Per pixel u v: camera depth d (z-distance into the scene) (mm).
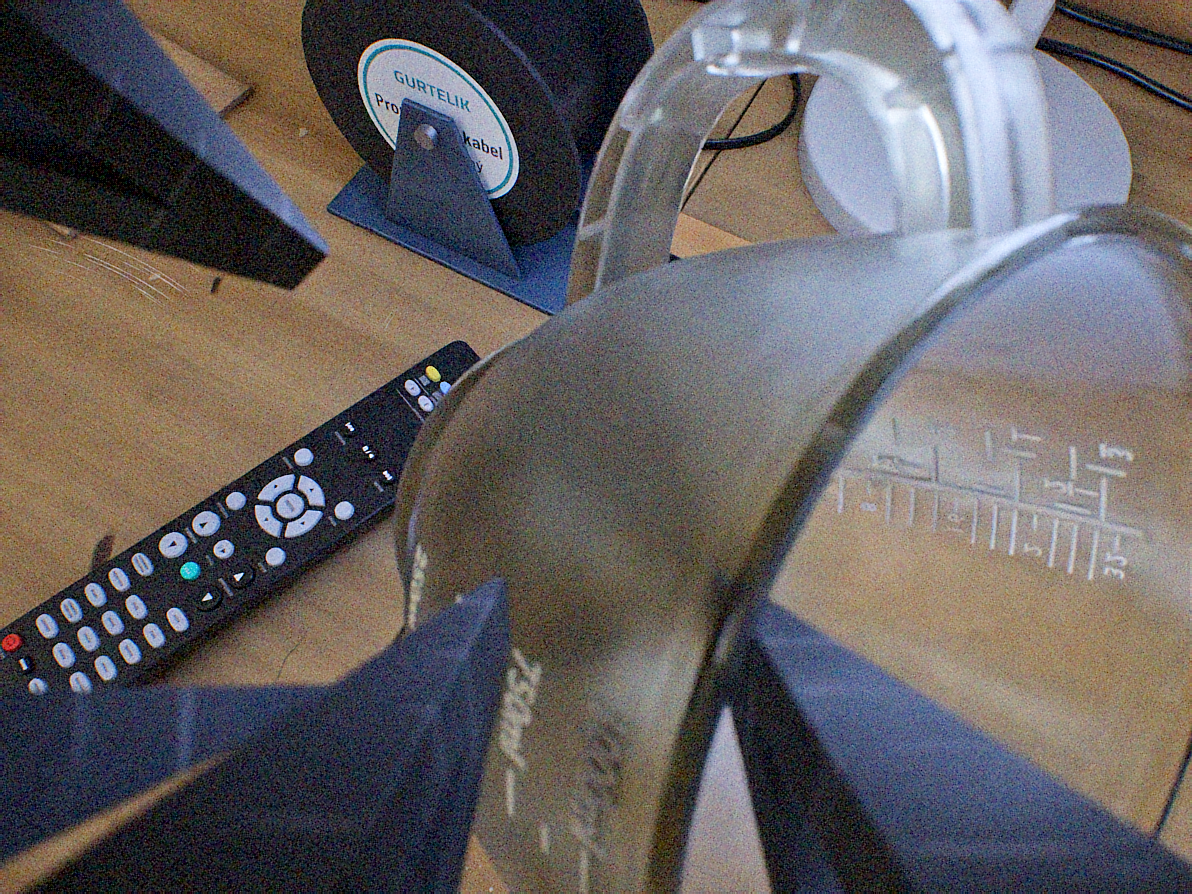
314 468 380
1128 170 471
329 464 381
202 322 438
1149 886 54
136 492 398
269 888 55
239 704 85
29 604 375
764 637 89
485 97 362
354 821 62
